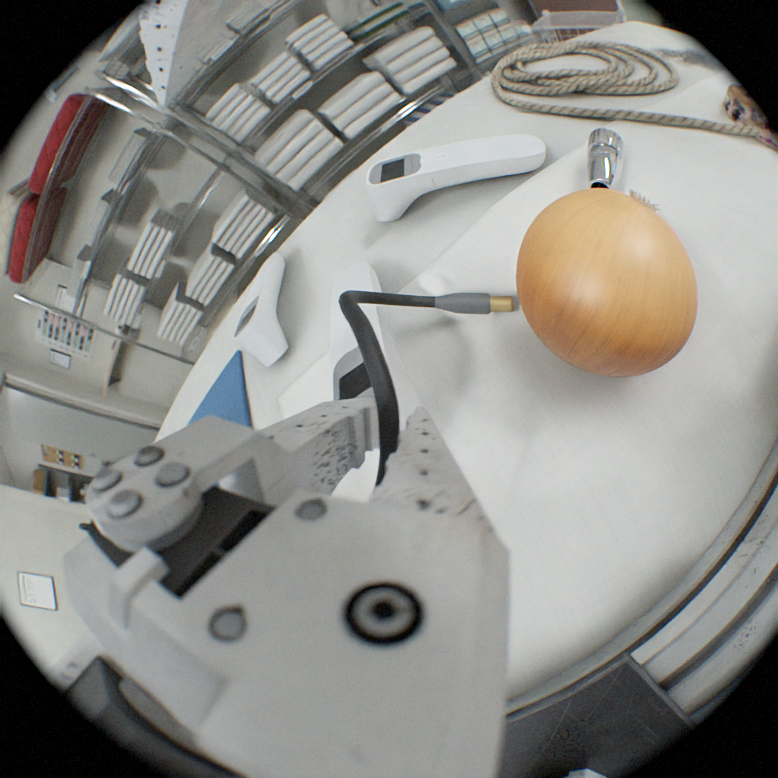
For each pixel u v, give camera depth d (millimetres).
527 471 134
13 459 1471
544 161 169
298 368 254
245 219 1261
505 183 184
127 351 1749
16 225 450
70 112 307
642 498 98
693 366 96
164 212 1127
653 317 67
